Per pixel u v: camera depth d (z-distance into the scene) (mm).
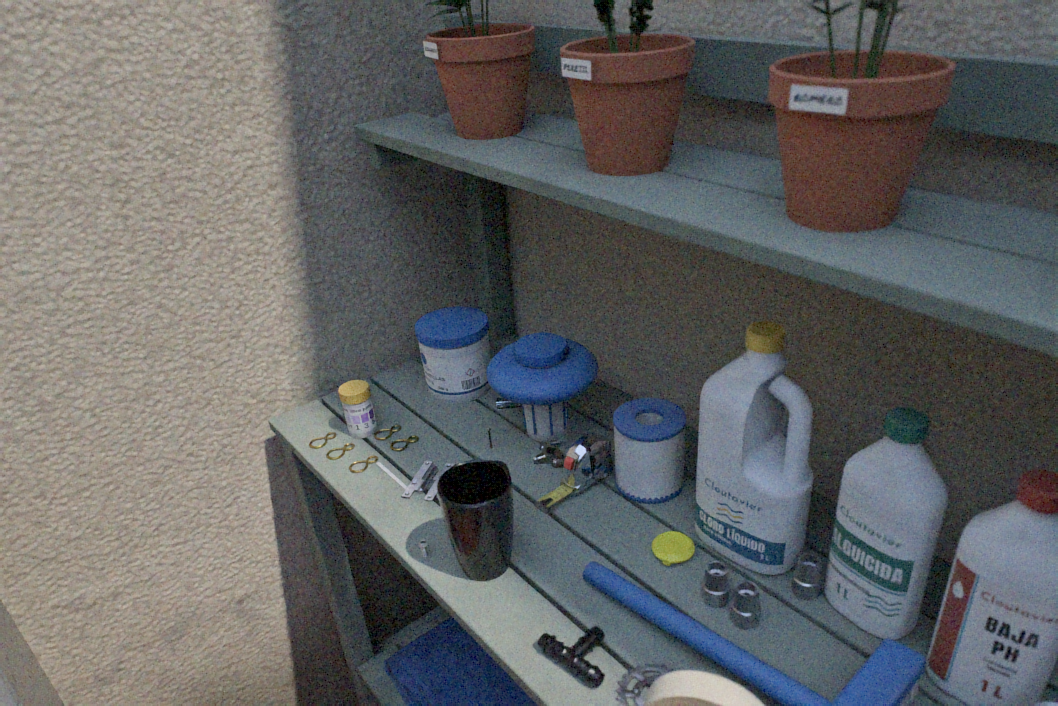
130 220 1016
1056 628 630
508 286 1371
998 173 691
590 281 1207
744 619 798
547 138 991
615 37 813
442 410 1208
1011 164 681
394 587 1575
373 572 1523
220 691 1385
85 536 1127
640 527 949
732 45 818
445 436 1159
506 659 792
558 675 771
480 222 1288
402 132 1073
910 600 751
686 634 764
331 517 1300
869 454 723
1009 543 625
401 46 1172
